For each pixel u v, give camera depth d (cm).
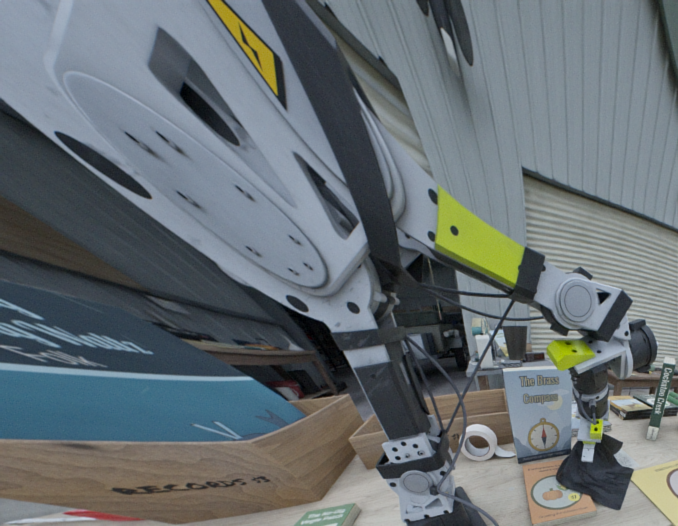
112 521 32.8
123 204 238.7
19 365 28.4
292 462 34.2
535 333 290.5
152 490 29.2
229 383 38.6
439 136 147.1
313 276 11.9
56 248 199.2
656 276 295.9
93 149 10.1
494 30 140.4
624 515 43.6
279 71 9.6
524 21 142.9
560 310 20.6
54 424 27.5
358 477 46.6
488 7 137.8
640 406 86.5
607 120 171.9
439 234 13.2
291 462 34.0
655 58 169.2
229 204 10.4
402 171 11.5
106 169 10.3
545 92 154.6
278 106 9.8
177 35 9.3
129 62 9.3
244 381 40.5
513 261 16.4
